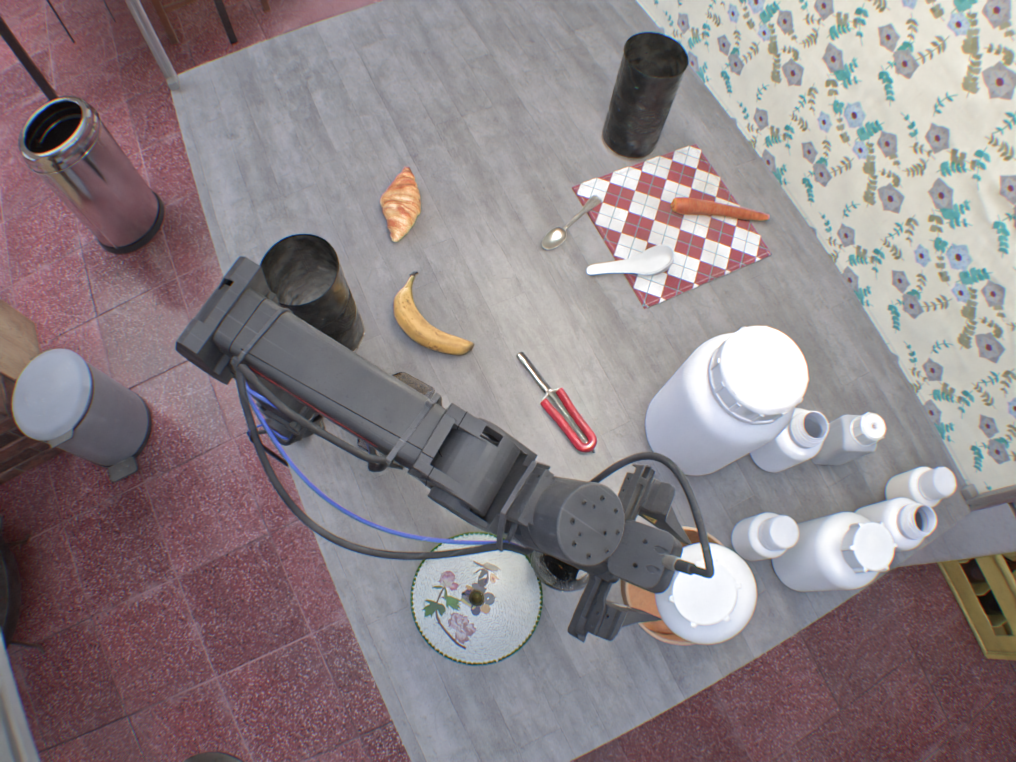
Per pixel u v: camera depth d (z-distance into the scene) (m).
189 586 1.666
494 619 0.734
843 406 0.941
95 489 1.737
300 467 0.882
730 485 0.896
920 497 0.820
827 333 0.980
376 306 0.964
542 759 0.770
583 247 1.010
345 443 0.466
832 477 0.904
